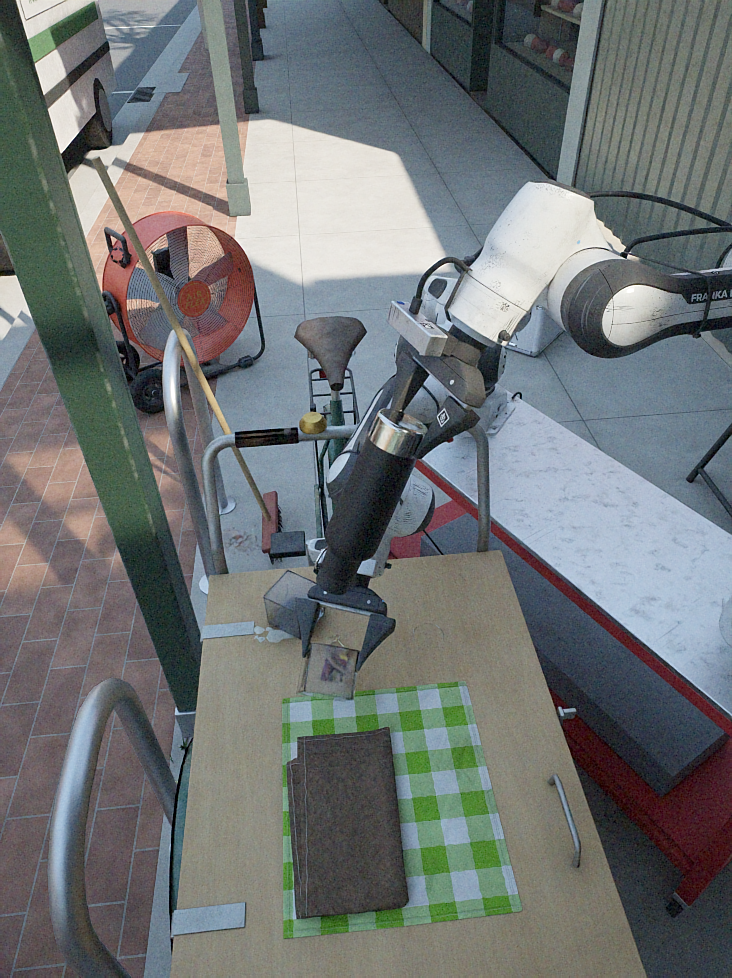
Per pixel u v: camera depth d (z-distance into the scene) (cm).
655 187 397.6
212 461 131.8
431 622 128.4
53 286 106.9
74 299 108.6
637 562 145.0
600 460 171.0
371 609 109.1
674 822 151.9
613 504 158.7
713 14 330.6
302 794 102.7
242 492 272.8
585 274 70.5
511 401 191.5
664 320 70.6
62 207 102.9
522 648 123.6
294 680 119.6
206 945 89.7
